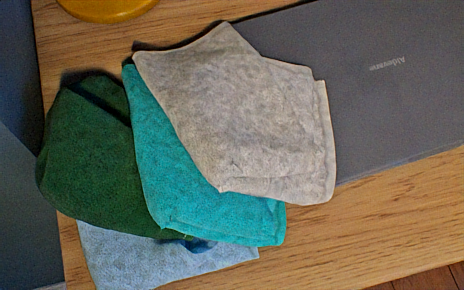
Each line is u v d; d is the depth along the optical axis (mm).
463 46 557
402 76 542
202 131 436
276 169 446
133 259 444
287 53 555
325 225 498
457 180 517
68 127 452
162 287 474
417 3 583
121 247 452
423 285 1186
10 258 784
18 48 523
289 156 453
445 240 491
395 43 560
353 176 495
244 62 509
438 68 546
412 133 513
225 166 415
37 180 460
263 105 485
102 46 590
